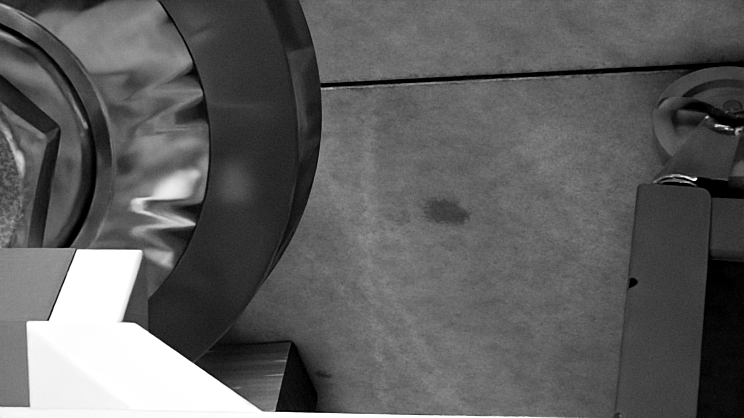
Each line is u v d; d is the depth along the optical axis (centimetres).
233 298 21.0
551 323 193.2
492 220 183.8
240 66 20.4
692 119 163.2
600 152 175.3
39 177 18.4
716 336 159.9
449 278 190.6
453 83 171.9
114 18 19.8
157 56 19.9
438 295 192.7
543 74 170.0
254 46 20.4
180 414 11.6
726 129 159.8
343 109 176.2
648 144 173.7
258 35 20.4
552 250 185.6
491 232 185.0
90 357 14.2
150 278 20.5
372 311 196.0
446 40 168.3
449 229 185.6
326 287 194.3
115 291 15.4
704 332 159.7
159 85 19.9
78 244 19.7
